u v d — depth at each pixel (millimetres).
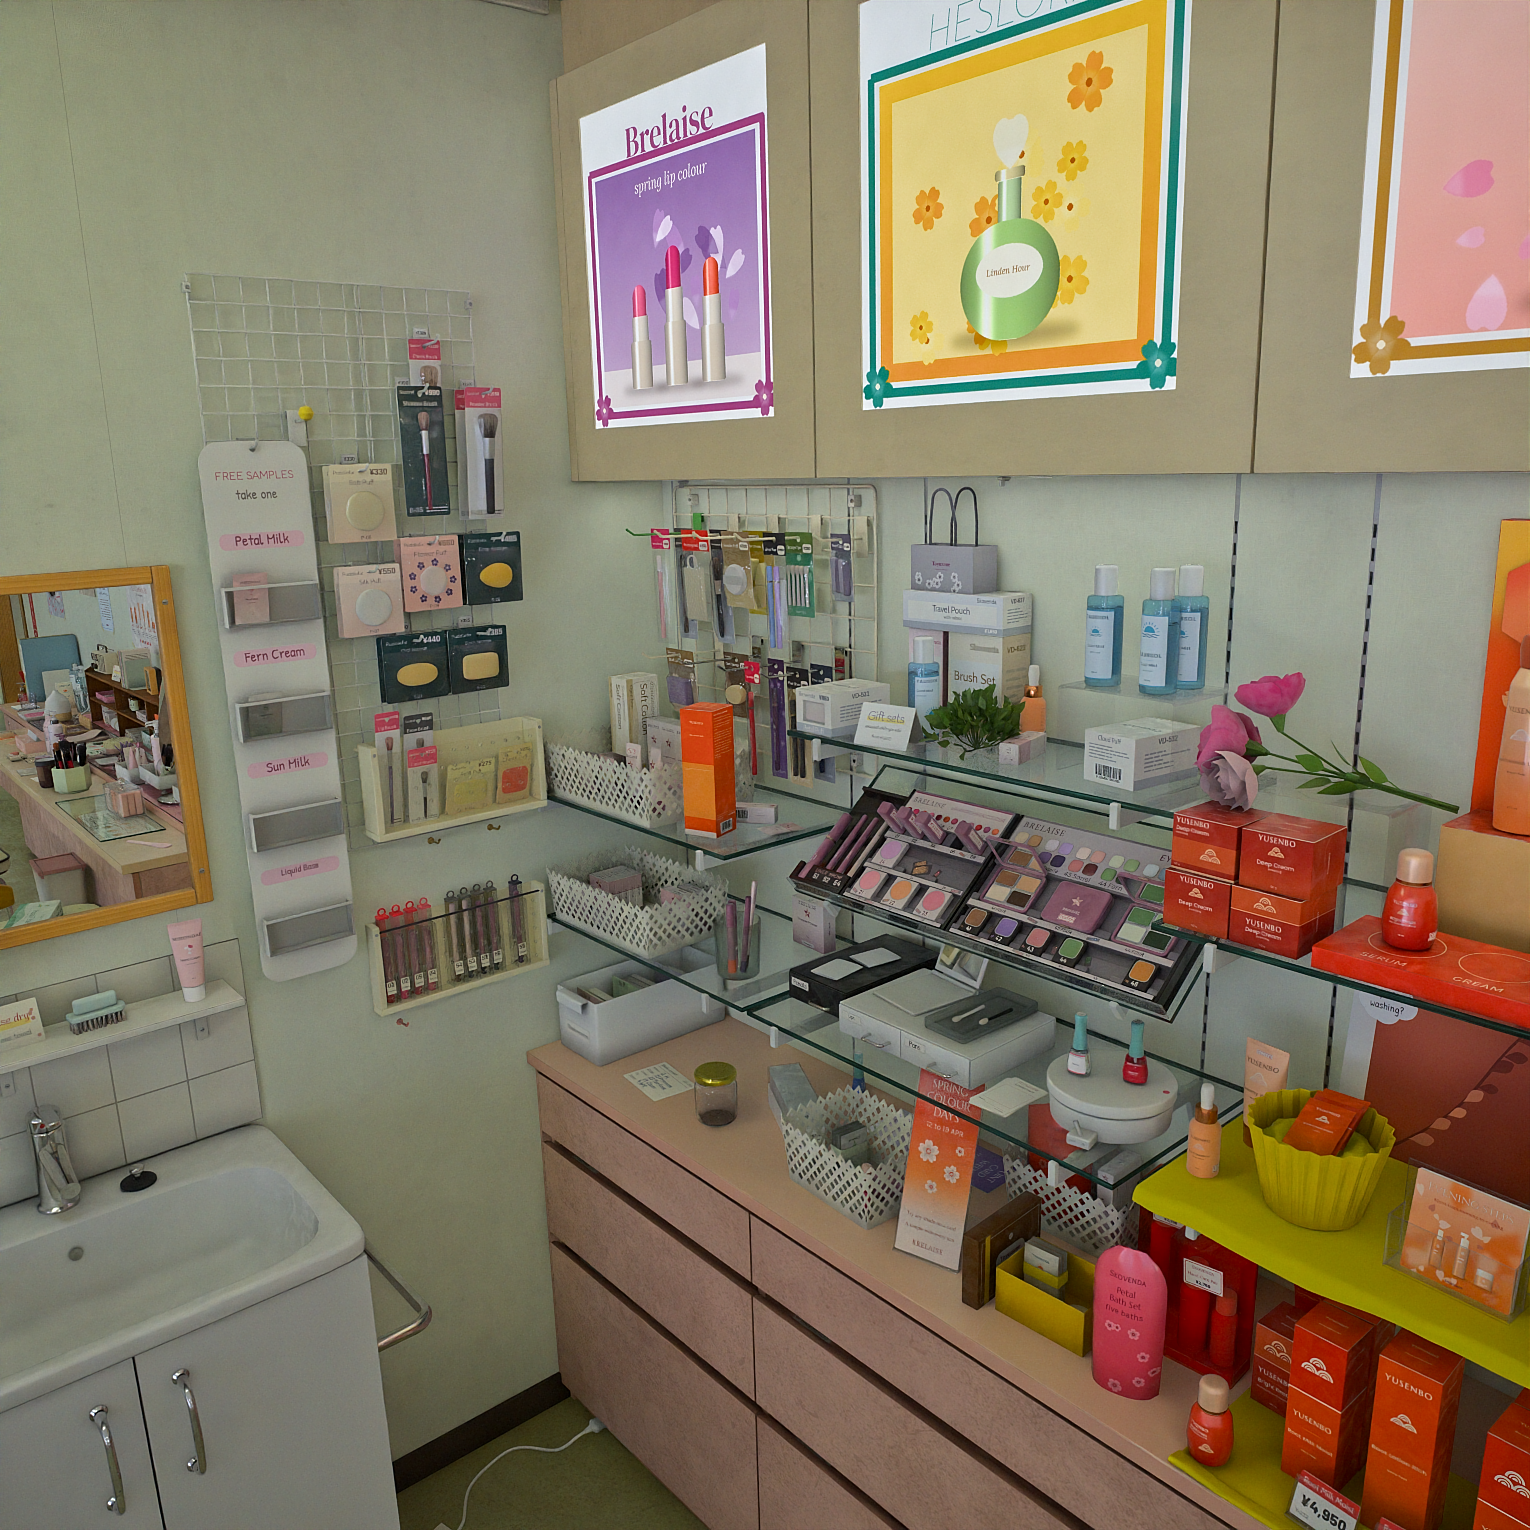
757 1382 1883
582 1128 2169
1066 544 1614
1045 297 1358
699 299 1797
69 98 1562
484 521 2021
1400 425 1097
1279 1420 1338
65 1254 1678
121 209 1621
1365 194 1090
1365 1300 1158
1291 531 1384
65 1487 1437
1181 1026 1606
